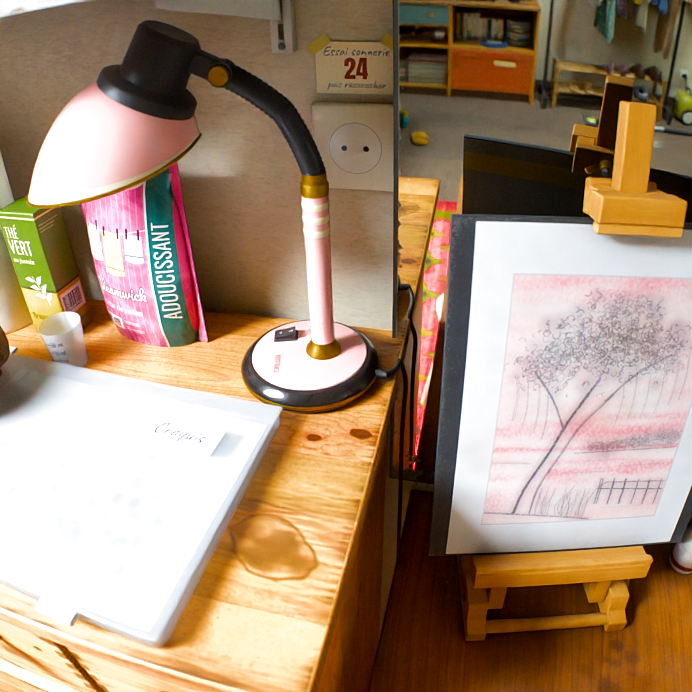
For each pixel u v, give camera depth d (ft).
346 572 1.323
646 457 1.680
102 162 1.284
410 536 2.373
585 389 1.577
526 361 1.545
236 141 1.851
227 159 1.897
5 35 1.768
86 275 2.343
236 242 2.083
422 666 1.901
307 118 1.754
